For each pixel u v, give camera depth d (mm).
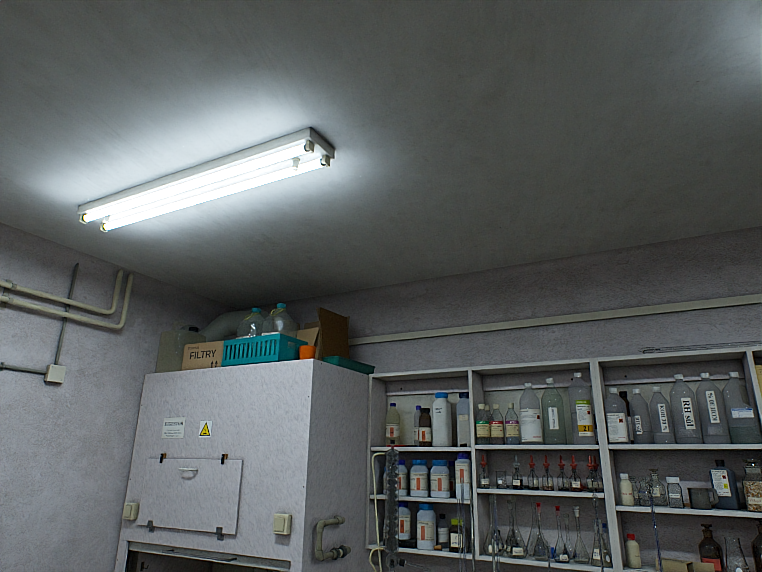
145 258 2839
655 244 2551
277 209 2261
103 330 2906
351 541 2576
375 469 2845
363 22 1292
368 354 3233
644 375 2457
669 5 1231
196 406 2777
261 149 1780
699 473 2264
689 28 1294
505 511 2595
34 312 2593
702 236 2457
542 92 1525
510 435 2516
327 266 2914
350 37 1338
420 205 2206
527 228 2405
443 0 1227
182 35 1340
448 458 2808
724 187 2026
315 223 2389
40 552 2467
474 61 1411
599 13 1255
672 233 2433
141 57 1416
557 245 2586
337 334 3034
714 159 1843
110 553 2766
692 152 1804
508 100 1561
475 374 2730
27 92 1559
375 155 1851
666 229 2393
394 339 3153
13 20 1302
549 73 1450
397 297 3245
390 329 3210
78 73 1479
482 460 2552
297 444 2405
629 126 1671
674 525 2253
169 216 2343
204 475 2597
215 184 1984
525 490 2394
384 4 1240
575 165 1894
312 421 2428
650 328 2520
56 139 1788
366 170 1948
